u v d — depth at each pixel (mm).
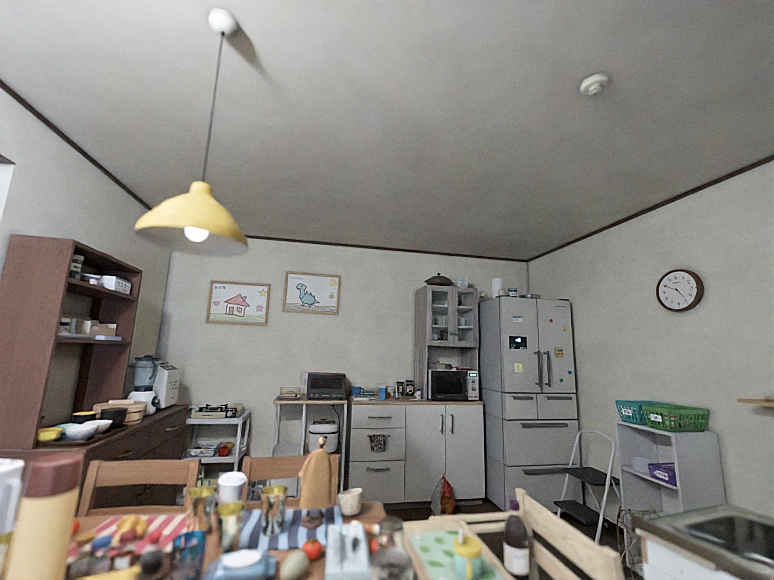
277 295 3327
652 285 2432
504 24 1140
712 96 1422
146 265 2765
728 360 1955
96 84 1459
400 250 3640
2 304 1492
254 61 1317
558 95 1442
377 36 1197
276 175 2179
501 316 2979
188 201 943
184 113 1624
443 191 2326
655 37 1170
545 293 3585
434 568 947
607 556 883
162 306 3091
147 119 1676
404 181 2206
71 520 779
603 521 2275
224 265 3277
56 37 1240
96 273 2158
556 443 2862
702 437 1958
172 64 1343
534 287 3776
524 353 2940
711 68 1286
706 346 2070
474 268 3788
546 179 2127
